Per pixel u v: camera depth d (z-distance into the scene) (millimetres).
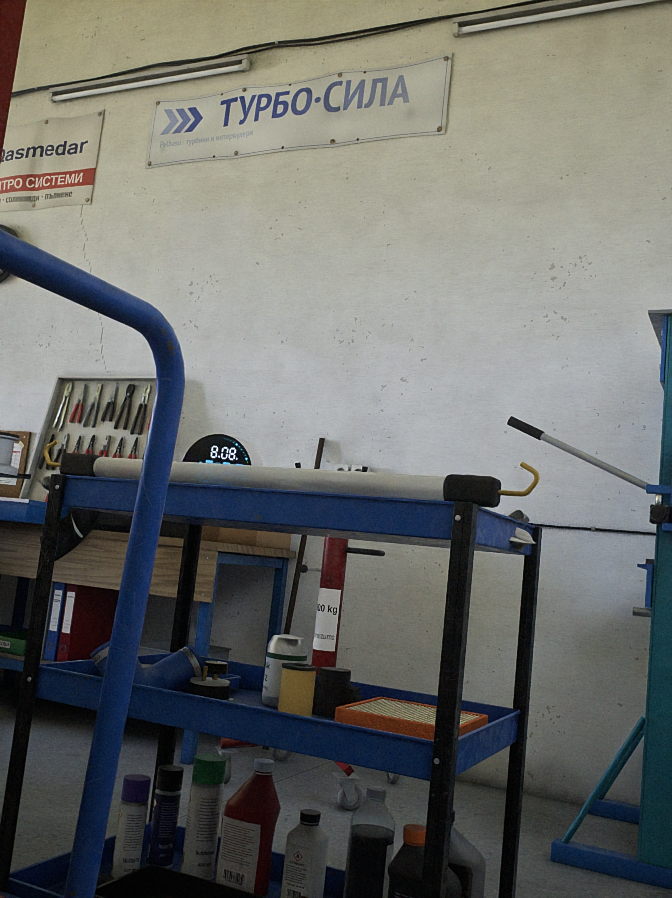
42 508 3381
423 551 3522
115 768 777
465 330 3597
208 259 4197
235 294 4100
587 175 3487
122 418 4201
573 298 3432
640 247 3355
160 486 797
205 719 1395
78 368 4427
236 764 3200
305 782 3046
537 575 1645
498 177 3644
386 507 1324
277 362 3946
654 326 2699
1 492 4492
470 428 3522
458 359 3590
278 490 1401
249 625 3795
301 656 1700
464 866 1492
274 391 3929
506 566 3375
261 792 1677
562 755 3182
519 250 3555
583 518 3284
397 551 3568
